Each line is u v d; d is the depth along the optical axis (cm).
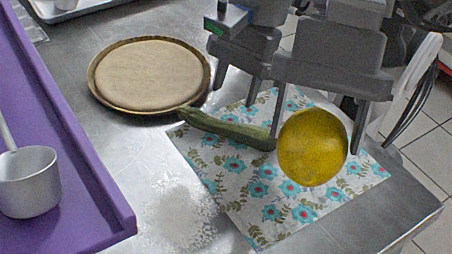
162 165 77.2
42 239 35.9
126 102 84.4
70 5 104.1
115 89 87.0
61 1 103.0
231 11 63.0
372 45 45.1
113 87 87.4
